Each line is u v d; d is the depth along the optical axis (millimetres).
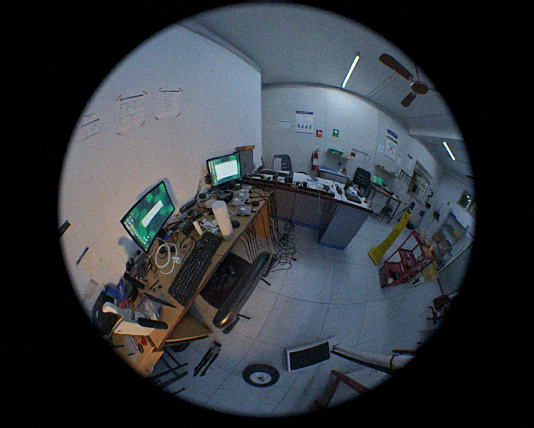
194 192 847
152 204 375
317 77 683
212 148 877
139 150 226
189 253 425
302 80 953
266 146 2500
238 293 257
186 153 632
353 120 1185
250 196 909
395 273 437
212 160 853
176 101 262
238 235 587
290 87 1236
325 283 886
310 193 976
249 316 640
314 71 512
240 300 243
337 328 376
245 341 385
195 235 562
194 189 839
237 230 616
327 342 242
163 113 242
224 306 215
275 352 275
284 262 1163
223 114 777
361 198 934
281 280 983
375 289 558
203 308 618
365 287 661
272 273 1057
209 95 478
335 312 557
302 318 596
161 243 448
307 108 1512
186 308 213
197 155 747
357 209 849
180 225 546
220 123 812
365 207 782
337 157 1940
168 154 477
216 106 637
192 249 455
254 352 272
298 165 2490
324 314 578
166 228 573
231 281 582
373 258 925
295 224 1700
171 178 579
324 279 930
